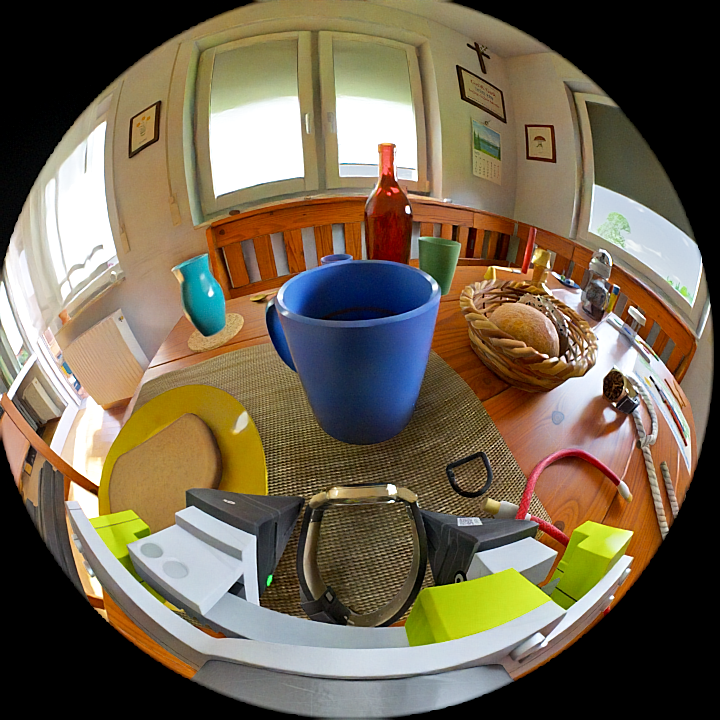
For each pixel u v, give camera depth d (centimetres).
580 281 66.9
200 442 11.1
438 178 84.3
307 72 33.7
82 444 57.4
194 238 69.1
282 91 40.4
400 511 9.7
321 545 8.2
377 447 13.1
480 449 11.9
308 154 68.7
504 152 70.4
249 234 71.6
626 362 15.1
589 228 53.9
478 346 17.8
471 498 9.4
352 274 13.3
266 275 85.2
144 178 37.5
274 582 6.1
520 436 12.2
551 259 88.3
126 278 61.1
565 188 52.6
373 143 71.9
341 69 35.5
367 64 33.8
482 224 95.6
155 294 74.8
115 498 5.6
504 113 46.8
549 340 12.6
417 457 12.2
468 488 10.0
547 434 11.6
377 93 49.9
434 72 32.8
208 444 11.0
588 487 6.6
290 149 65.3
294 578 6.5
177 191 51.5
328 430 12.6
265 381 18.2
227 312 31.1
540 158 55.1
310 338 7.6
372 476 11.6
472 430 13.1
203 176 57.8
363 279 13.5
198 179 60.4
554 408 13.3
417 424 14.2
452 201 92.1
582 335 14.3
